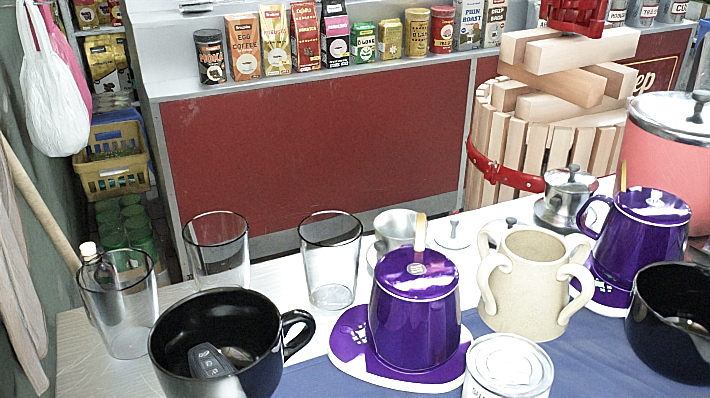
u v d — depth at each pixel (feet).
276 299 2.261
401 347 1.778
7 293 2.279
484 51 6.730
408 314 1.725
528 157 4.242
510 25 7.209
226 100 5.738
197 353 1.836
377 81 6.329
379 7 6.389
